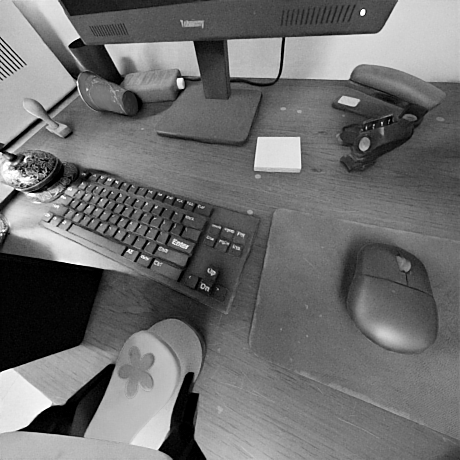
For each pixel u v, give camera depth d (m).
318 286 0.179
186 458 0.079
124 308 0.199
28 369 0.184
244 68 0.424
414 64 0.324
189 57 0.444
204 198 0.255
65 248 0.249
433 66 0.319
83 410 0.102
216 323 0.180
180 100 0.364
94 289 0.209
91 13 0.250
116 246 0.217
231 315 0.181
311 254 0.194
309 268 0.188
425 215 0.200
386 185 0.224
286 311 0.173
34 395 0.776
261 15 0.195
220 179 0.268
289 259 0.195
